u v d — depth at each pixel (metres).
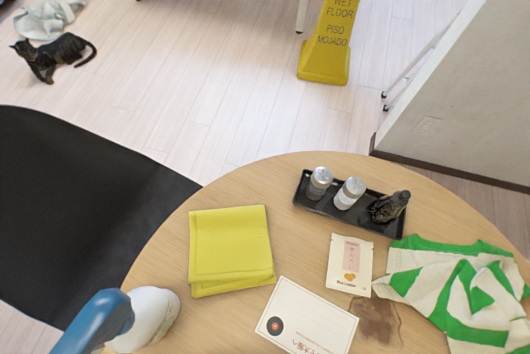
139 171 0.778
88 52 1.711
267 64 1.689
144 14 1.868
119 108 1.533
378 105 1.566
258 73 1.657
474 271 0.478
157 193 0.810
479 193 1.346
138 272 0.488
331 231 0.524
